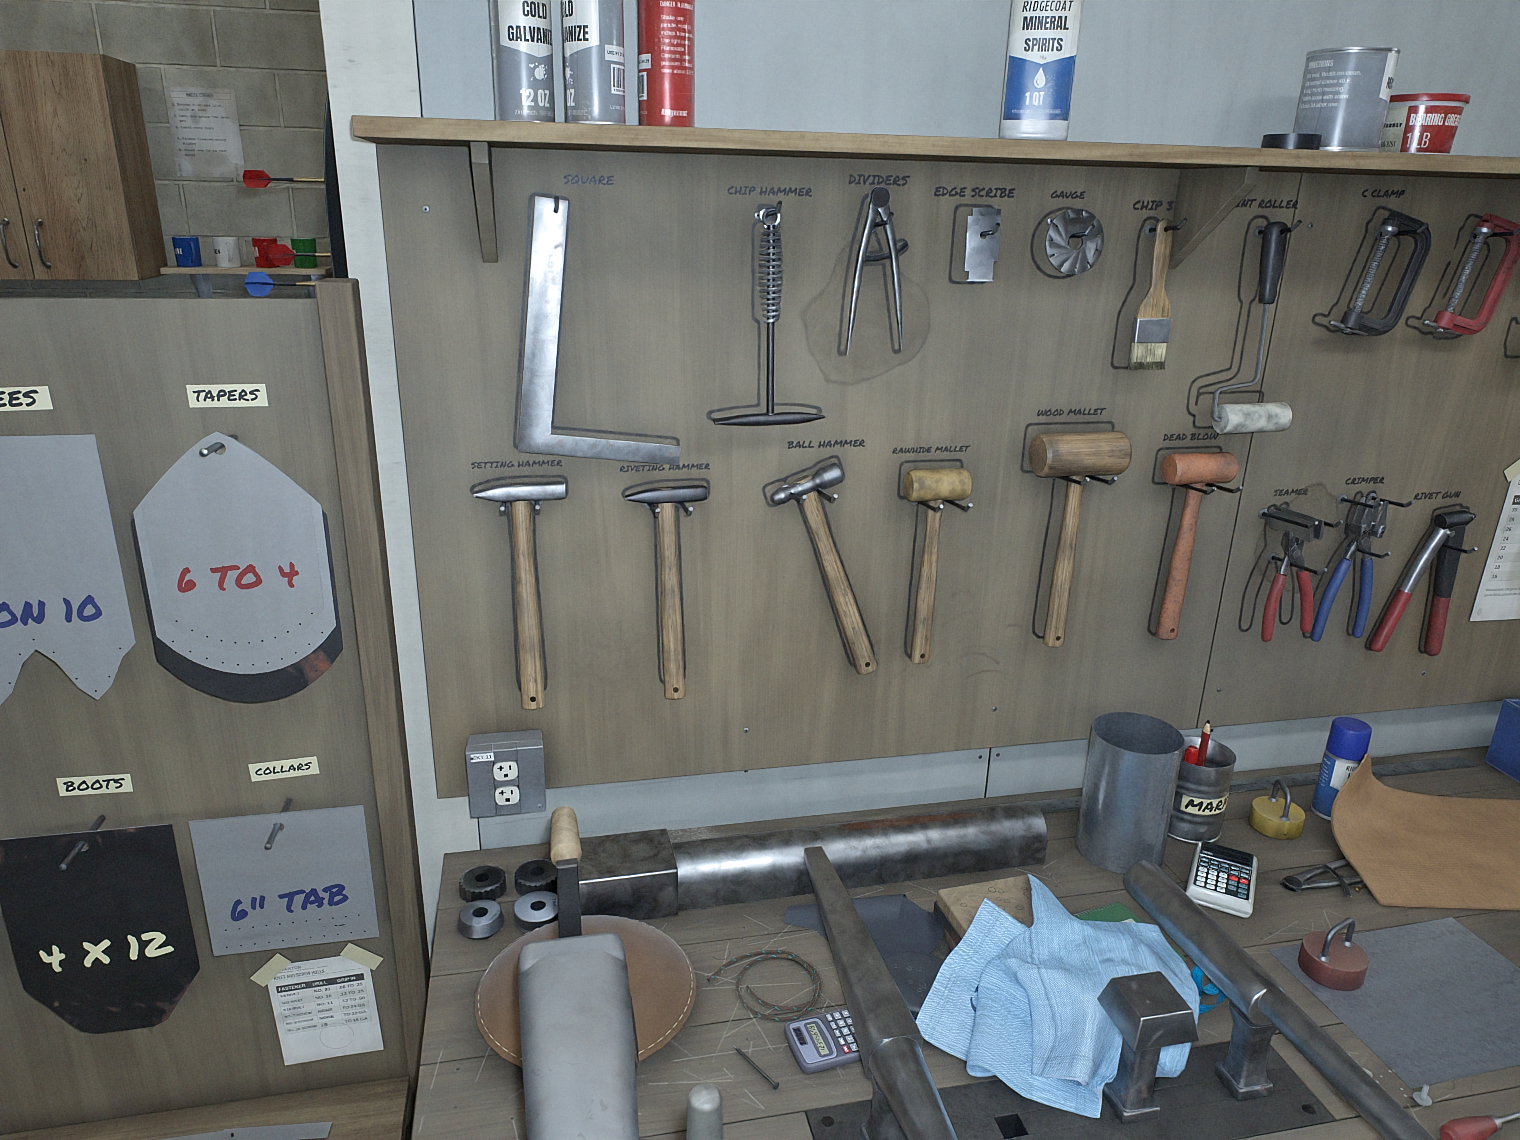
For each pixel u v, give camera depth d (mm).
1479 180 1483
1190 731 1760
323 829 1340
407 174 1193
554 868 1452
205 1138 1466
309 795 1391
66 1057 1448
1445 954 1356
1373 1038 1216
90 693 1218
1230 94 1399
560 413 1322
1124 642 1627
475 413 1300
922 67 1304
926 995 1235
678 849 1413
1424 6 1414
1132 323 1446
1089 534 1547
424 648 1390
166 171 3489
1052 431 1476
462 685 1420
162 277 3594
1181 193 1383
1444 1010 1261
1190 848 1568
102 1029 1370
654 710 1495
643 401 1339
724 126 1279
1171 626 1598
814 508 1411
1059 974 1185
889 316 1369
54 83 3075
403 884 1453
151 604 1200
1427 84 1453
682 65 1146
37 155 3127
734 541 1432
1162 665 1658
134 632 1270
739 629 1479
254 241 3506
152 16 3335
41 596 1170
